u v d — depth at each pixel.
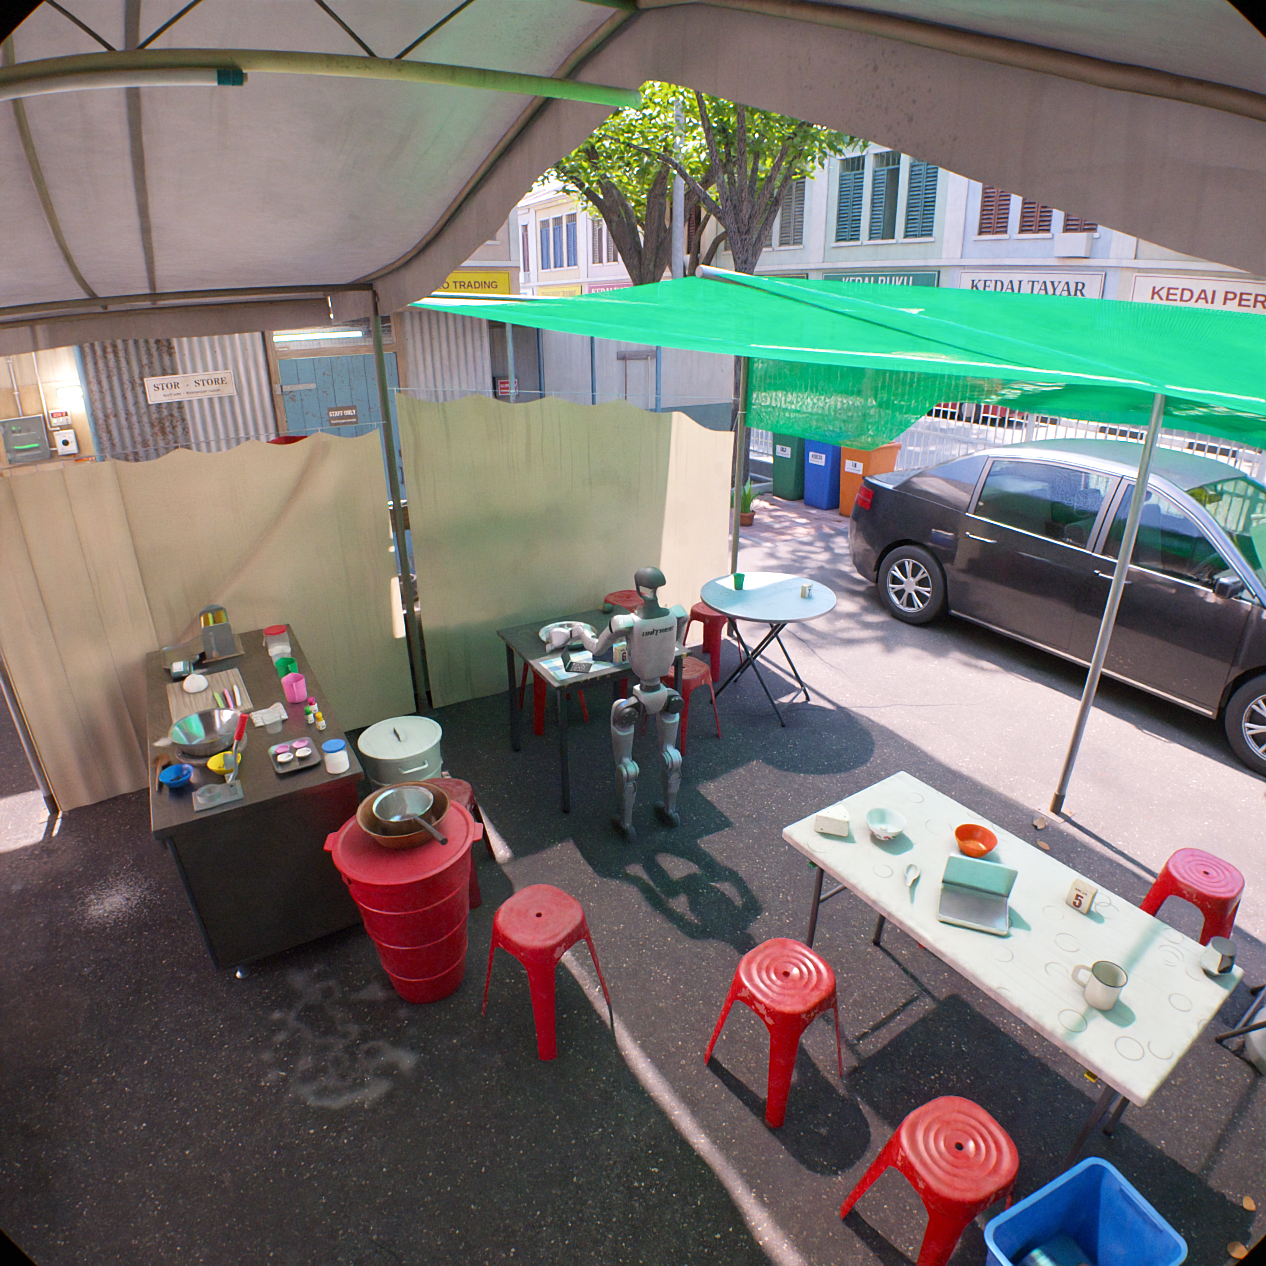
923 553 5.586
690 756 4.132
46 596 3.212
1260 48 0.449
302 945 2.865
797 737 4.316
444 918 2.455
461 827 2.527
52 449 6.585
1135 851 3.337
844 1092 2.304
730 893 3.160
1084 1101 2.211
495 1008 2.619
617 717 3.231
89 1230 1.761
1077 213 0.886
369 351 5.980
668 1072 2.387
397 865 2.348
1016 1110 2.205
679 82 1.428
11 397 6.271
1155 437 2.854
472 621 4.486
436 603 4.323
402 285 3.192
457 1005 2.628
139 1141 2.061
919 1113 1.787
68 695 3.398
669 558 5.115
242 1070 2.336
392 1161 2.083
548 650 3.387
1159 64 0.669
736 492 5.194
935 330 1.651
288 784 2.527
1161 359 1.226
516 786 3.873
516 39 1.585
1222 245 0.758
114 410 5.151
